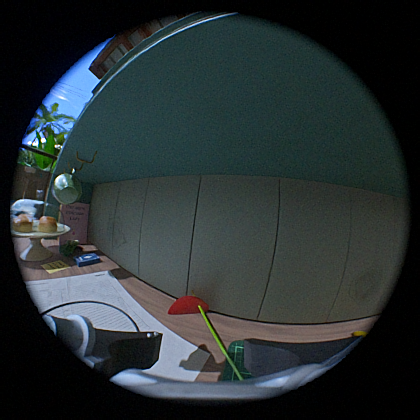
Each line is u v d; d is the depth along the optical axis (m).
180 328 0.164
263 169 0.207
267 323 0.184
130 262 0.335
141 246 0.324
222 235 0.253
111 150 0.170
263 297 0.206
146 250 0.316
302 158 0.140
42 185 1.439
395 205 0.104
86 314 0.110
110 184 0.440
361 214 0.152
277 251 0.213
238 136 0.129
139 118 0.102
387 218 0.116
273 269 0.209
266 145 0.136
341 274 0.153
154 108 0.090
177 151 0.182
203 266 0.257
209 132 0.129
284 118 0.085
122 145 0.157
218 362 0.097
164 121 0.111
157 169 0.270
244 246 0.235
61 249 0.239
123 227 0.365
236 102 0.080
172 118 0.107
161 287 0.285
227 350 0.121
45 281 0.107
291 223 0.211
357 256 0.144
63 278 0.156
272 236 0.220
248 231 0.237
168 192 0.314
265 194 0.235
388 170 0.067
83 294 0.152
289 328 0.156
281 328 0.161
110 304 0.163
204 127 0.121
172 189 0.311
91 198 0.518
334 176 0.155
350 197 0.167
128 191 0.378
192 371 0.078
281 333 0.147
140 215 0.340
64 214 0.320
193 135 0.138
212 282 0.245
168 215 0.304
